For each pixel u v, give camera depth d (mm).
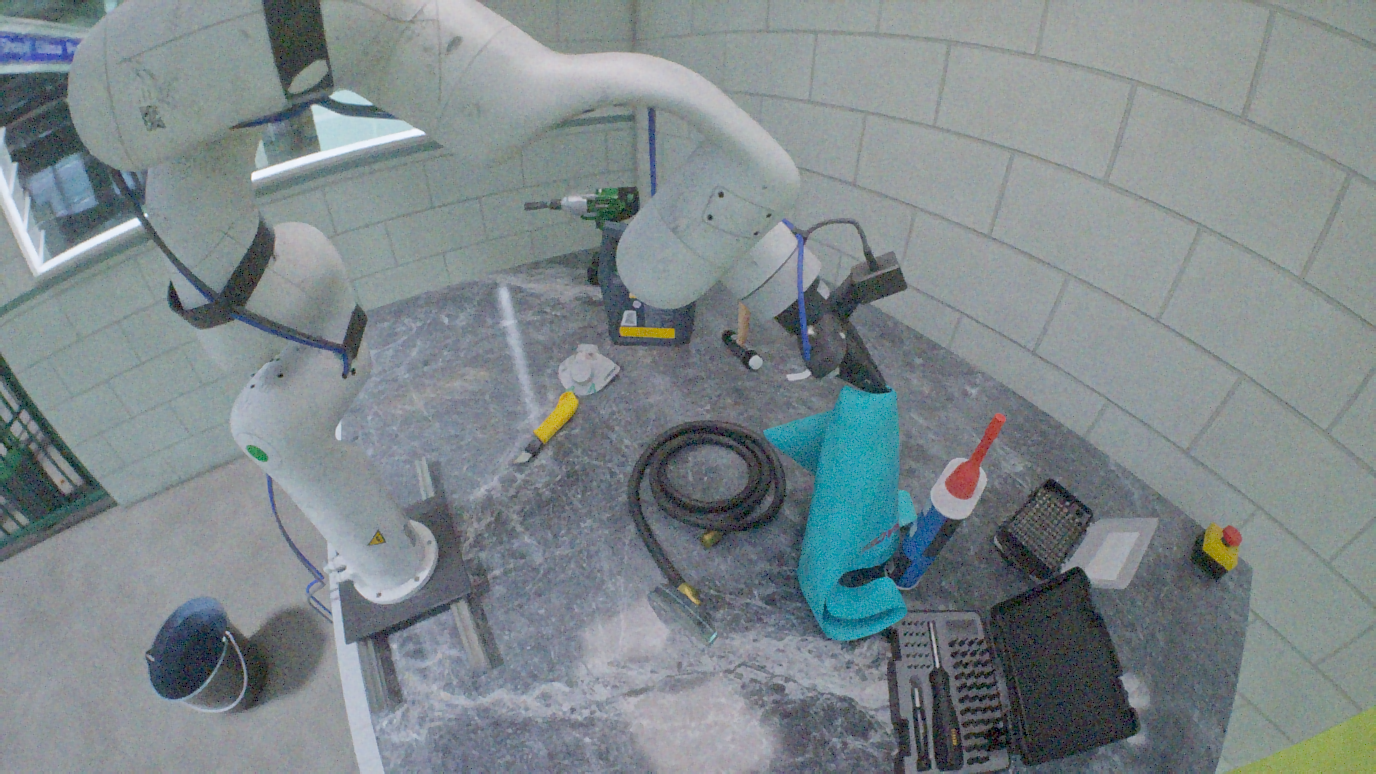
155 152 119
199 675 744
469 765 349
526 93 203
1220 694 341
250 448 287
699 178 260
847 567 466
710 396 838
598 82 206
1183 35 406
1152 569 522
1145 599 484
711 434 736
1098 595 502
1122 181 606
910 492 669
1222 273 504
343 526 382
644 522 600
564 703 417
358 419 739
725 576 556
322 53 127
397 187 1454
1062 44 585
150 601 890
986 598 520
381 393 802
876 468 428
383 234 1511
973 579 544
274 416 291
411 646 441
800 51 1078
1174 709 348
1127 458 749
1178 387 626
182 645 728
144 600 883
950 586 538
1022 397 872
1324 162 296
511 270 1255
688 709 422
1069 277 761
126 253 863
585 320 1037
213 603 803
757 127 249
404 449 691
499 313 1056
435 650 443
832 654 473
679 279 297
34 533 848
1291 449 446
